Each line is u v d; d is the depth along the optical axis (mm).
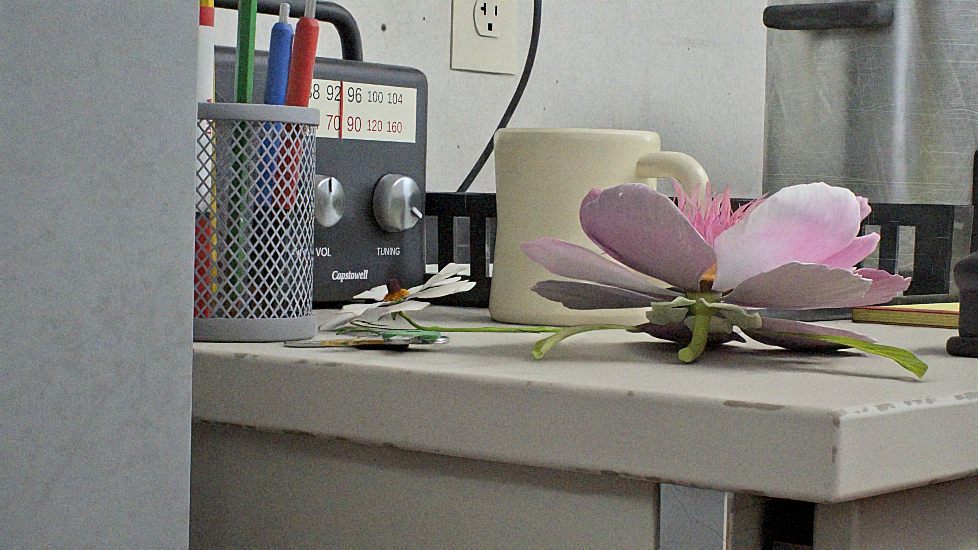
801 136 1430
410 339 787
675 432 659
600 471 679
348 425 750
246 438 813
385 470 766
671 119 1631
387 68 1121
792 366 784
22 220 652
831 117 1411
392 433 736
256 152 834
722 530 672
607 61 1560
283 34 890
